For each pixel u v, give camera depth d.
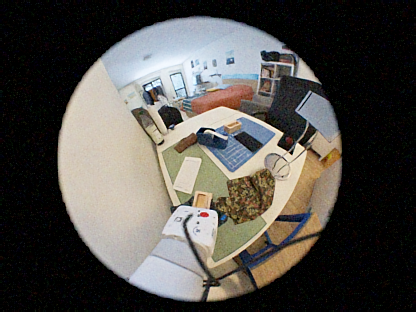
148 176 0.290
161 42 0.736
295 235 0.097
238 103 1.608
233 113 0.611
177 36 0.670
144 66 1.697
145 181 0.250
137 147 0.314
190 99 1.830
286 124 0.465
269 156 0.296
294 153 0.270
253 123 0.471
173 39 0.755
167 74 3.268
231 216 0.207
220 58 1.552
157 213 0.202
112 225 0.063
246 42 0.643
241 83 1.758
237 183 0.274
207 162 0.360
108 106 0.164
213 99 1.452
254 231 0.163
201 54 1.842
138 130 0.413
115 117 0.203
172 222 0.113
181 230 0.095
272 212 0.179
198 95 1.999
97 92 0.099
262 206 0.184
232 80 1.917
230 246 0.155
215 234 0.096
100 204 0.065
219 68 1.922
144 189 0.218
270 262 0.077
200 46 1.406
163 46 0.942
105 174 0.103
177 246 0.059
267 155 0.305
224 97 1.452
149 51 0.925
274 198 0.203
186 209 0.160
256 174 0.244
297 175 0.210
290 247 0.078
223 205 0.233
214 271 0.148
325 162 0.488
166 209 0.265
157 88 2.720
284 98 0.396
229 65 1.574
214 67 2.026
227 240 0.169
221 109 0.705
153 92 2.730
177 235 0.077
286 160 0.262
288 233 0.385
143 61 1.306
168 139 0.553
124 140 0.228
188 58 2.444
